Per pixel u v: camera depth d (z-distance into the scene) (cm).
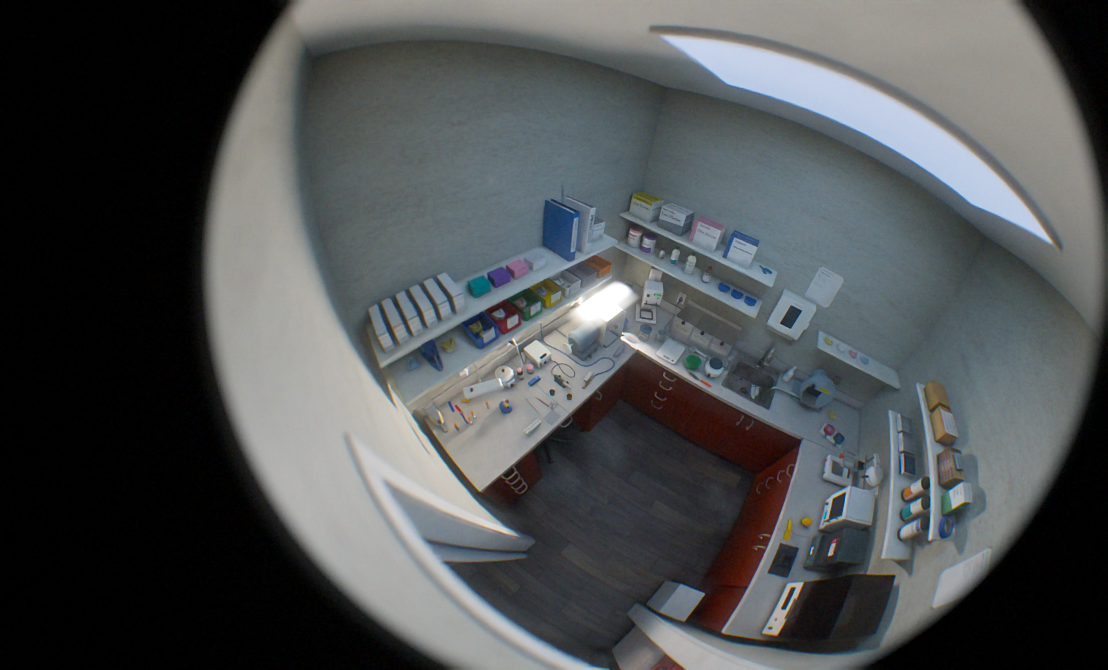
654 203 209.8
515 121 105.4
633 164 205.0
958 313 111.5
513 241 139.6
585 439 218.3
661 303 263.6
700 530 158.9
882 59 24.8
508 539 73.5
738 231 204.2
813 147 154.8
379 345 69.1
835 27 23.8
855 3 15.5
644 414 256.9
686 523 164.0
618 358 202.4
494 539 60.4
